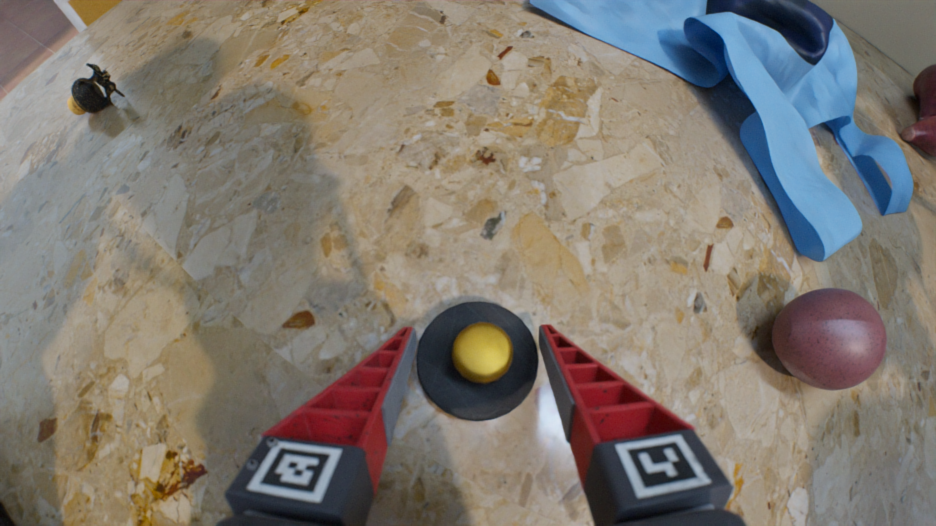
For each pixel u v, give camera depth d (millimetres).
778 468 158
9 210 191
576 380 128
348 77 242
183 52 259
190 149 215
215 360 169
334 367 172
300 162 213
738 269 204
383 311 183
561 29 278
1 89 1234
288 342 174
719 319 191
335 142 219
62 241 185
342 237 196
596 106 244
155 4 297
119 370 159
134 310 173
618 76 259
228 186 205
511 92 242
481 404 157
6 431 134
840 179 249
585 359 134
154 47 264
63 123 226
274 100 232
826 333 140
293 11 279
